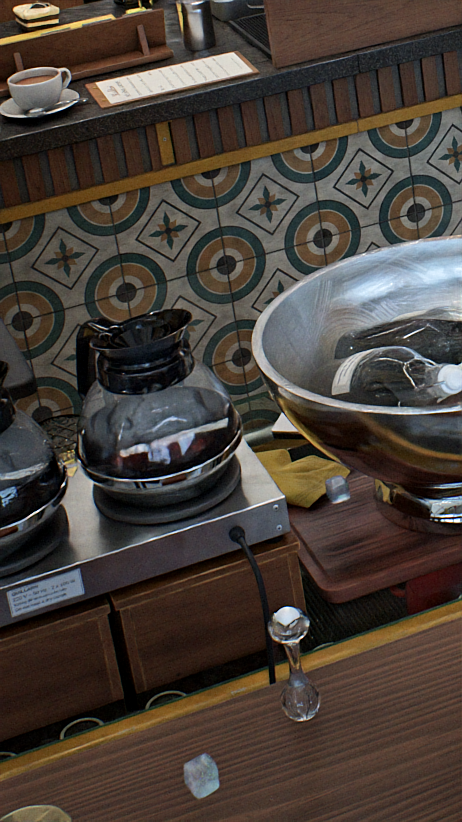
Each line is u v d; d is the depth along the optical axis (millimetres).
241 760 1565
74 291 3604
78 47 3670
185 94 3516
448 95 3795
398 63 3669
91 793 1547
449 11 3704
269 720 1609
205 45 3747
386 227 3836
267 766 1555
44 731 2261
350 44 3639
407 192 3831
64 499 1936
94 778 1564
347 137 3740
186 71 3621
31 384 2939
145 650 1882
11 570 1815
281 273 3771
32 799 1548
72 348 3637
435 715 1592
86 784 1558
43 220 3537
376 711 1605
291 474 2190
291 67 3595
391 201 3823
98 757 1588
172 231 3649
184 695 2211
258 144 3665
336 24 3615
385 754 1553
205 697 1876
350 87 3713
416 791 1509
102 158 3540
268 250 3744
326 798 1512
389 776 1528
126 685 2282
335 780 1531
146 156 3585
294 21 3579
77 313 3620
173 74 3613
